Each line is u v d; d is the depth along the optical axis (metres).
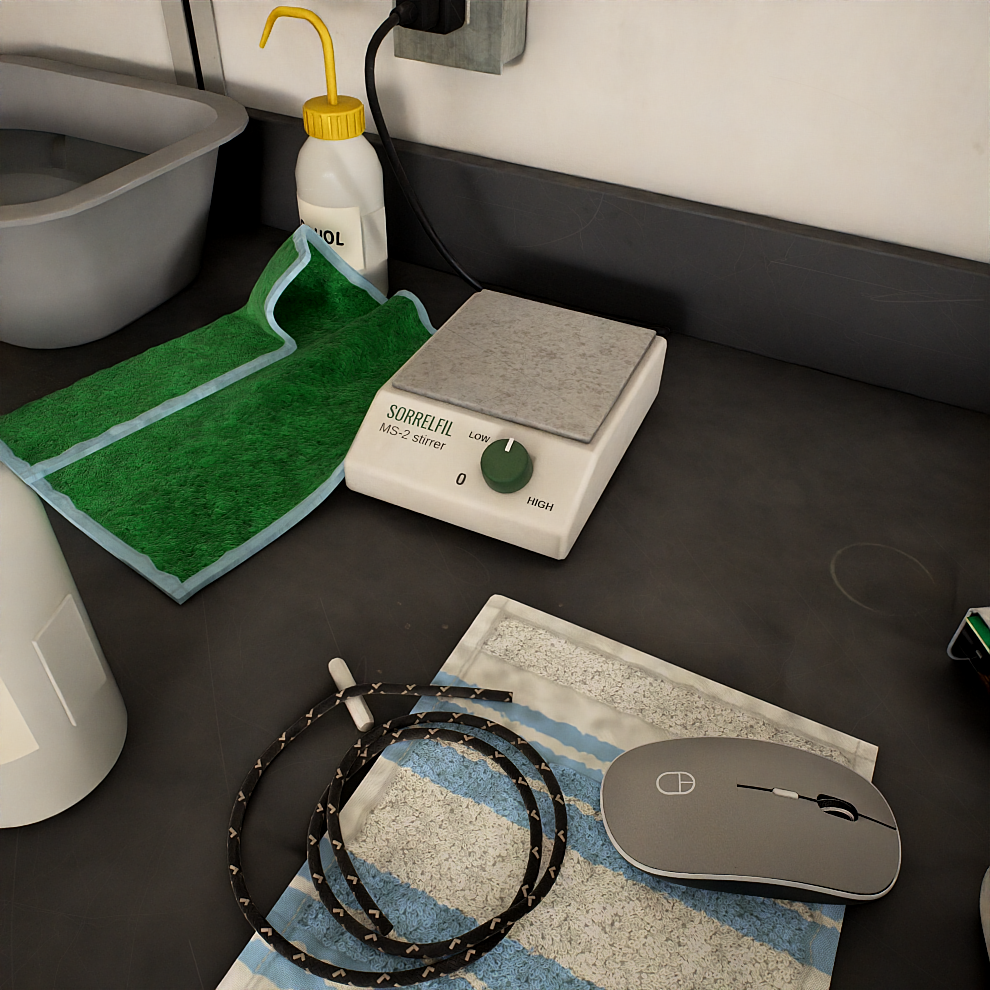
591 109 0.584
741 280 0.585
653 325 0.629
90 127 0.688
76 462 0.500
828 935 0.313
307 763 0.365
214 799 0.352
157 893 0.323
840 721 0.387
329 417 0.538
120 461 0.502
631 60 0.554
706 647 0.416
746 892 0.319
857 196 0.541
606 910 0.318
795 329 0.588
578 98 0.584
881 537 0.476
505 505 0.446
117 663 0.401
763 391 0.579
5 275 0.533
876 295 0.551
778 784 0.328
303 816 0.347
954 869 0.338
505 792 0.353
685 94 0.552
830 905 0.321
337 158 0.571
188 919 0.317
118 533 0.458
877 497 0.501
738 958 0.307
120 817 0.345
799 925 0.316
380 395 0.484
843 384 0.587
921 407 0.569
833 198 0.548
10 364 0.581
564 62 0.574
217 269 0.687
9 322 0.570
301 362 0.561
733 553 0.464
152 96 0.652
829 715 0.389
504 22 0.541
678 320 0.623
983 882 0.318
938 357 0.556
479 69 0.556
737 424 0.550
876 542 0.473
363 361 0.579
